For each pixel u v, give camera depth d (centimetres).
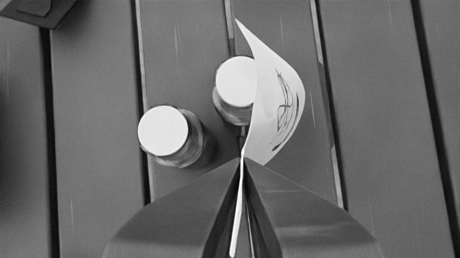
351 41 27.8
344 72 27.6
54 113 28.8
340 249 7.1
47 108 29.3
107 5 29.5
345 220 8.2
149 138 17.9
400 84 27.2
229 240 12.0
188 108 28.1
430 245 25.7
